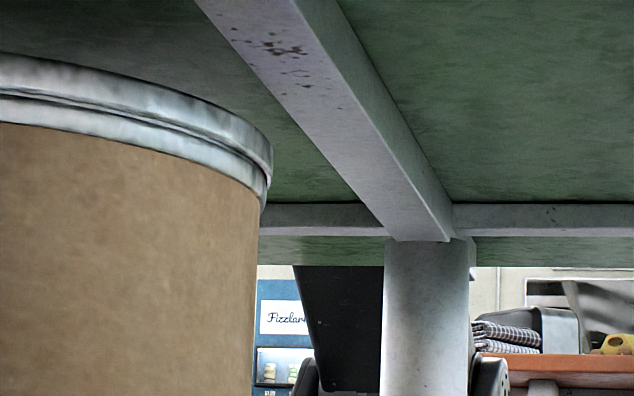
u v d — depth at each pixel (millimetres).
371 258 1752
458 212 1424
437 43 960
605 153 1221
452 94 1072
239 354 925
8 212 801
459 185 1357
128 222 839
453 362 1390
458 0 880
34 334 796
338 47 890
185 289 867
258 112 1141
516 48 963
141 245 843
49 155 816
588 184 1332
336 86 918
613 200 1392
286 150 1255
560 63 990
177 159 871
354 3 892
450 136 1188
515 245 1634
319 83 914
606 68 997
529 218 1410
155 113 852
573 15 897
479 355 2162
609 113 1104
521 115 1119
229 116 905
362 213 1442
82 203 822
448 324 1394
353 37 937
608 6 879
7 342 789
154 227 852
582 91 1051
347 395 2149
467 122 1144
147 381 835
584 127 1145
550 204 1409
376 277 2021
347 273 2029
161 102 856
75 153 824
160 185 859
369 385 2133
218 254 899
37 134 815
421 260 1401
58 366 800
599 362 2915
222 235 905
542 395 3070
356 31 943
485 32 934
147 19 937
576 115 1113
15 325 792
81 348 809
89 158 828
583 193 1369
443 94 1073
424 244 1404
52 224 811
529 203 1413
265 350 9160
